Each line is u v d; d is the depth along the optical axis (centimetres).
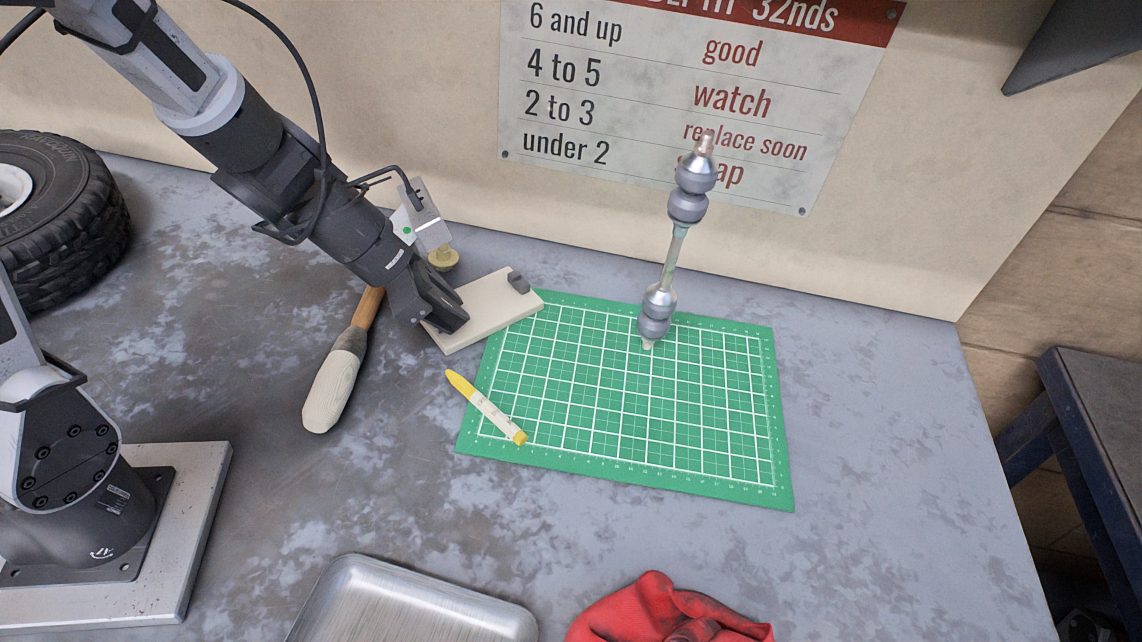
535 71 61.5
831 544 52.7
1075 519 97.2
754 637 45.2
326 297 66.9
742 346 67.1
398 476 53.4
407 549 49.1
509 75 62.3
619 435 57.9
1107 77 52.2
